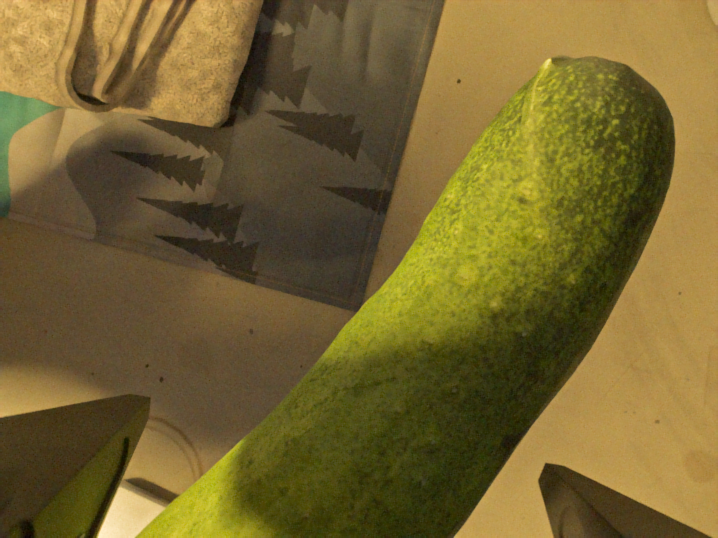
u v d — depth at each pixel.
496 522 0.350
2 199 0.373
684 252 0.353
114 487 0.102
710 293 0.351
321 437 0.103
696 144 0.356
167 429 0.362
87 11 0.347
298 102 0.368
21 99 0.376
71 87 0.331
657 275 0.353
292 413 0.109
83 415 0.100
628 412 0.350
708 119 0.356
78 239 0.371
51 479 0.076
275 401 0.360
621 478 0.348
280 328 0.362
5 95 0.377
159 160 0.370
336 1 0.370
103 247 0.370
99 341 0.367
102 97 0.338
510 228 0.103
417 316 0.106
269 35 0.371
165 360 0.364
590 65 0.109
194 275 0.366
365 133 0.365
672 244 0.354
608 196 0.102
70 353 0.367
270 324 0.362
